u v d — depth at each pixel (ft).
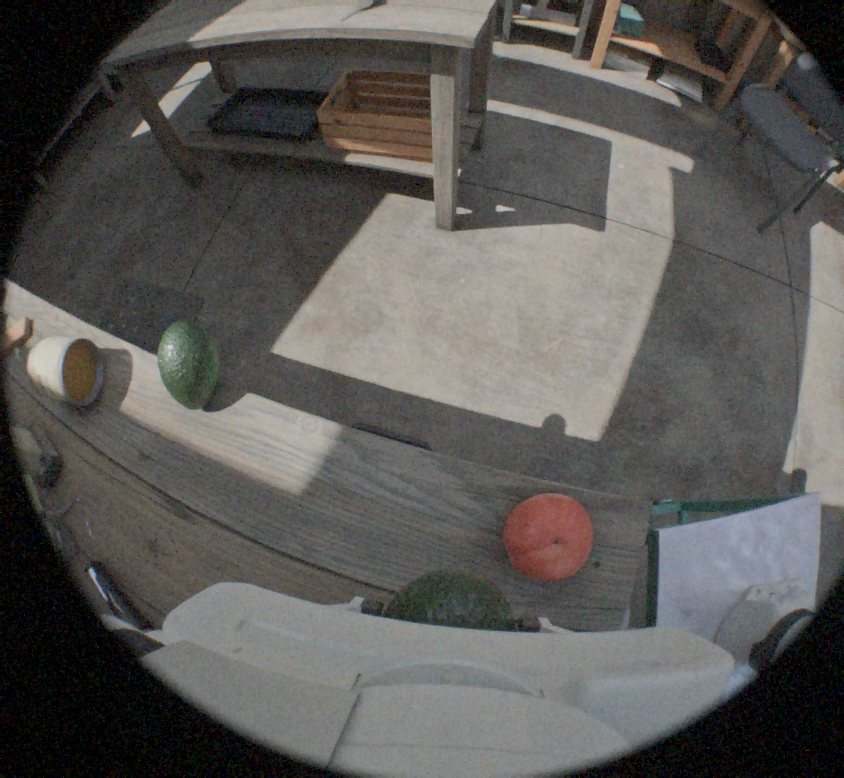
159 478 1.277
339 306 4.692
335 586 1.186
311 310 4.670
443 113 3.334
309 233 5.045
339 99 4.380
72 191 5.559
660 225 5.215
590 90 6.253
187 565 1.168
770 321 4.751
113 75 6.661
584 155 5.624
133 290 4.736
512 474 1.336
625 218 5.228
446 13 2.586
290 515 1.266
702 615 1.538
